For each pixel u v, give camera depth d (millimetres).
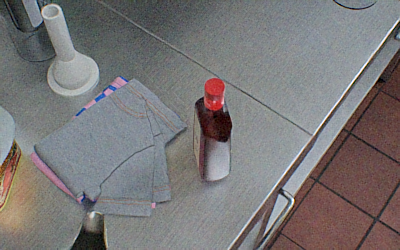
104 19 798
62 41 665
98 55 767
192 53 771
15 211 655
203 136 578
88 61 737
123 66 759
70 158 667
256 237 1098
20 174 679
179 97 736
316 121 722
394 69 1831
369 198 1608
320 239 1546
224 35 788
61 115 720
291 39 786
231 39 784
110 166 666
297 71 760
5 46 772
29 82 744
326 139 1452
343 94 743
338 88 747
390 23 803
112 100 708
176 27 793
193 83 747
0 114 474
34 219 651
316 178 1636
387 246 1539
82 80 725
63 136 678
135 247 637
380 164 1662
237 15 806
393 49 1599
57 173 654
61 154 668
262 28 795
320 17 807
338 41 786
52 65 751
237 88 746
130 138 685
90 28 790
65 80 718
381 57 1584
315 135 719
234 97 738
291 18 805
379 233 1557
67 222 650
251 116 724
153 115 709
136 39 782
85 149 677
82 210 657
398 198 1610
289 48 778
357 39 788
